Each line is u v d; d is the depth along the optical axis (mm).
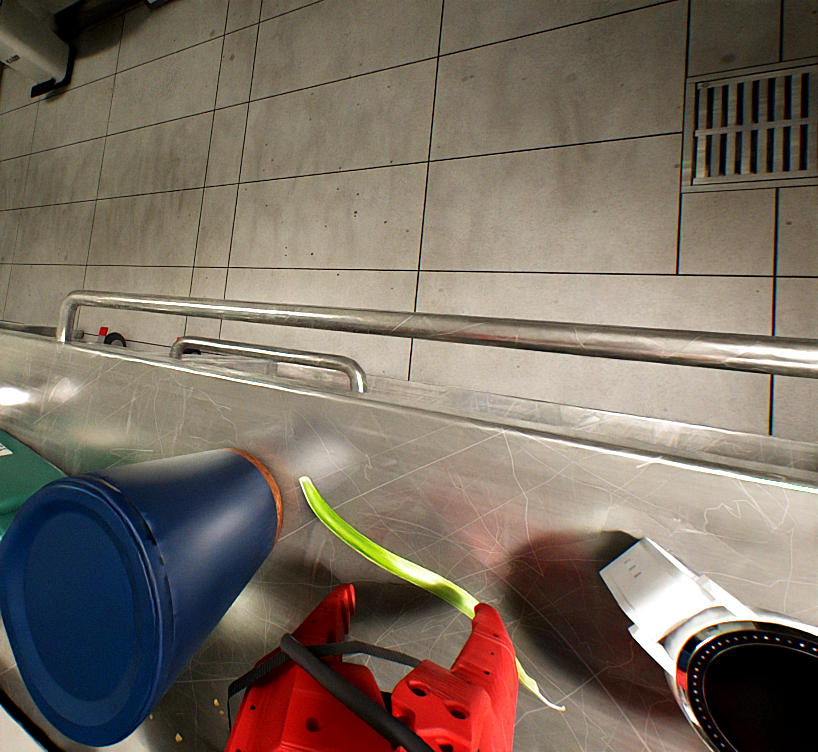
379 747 95
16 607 155
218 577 152
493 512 181
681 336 168
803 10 744
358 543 204
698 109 802
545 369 875
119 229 1659
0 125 2307
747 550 142
